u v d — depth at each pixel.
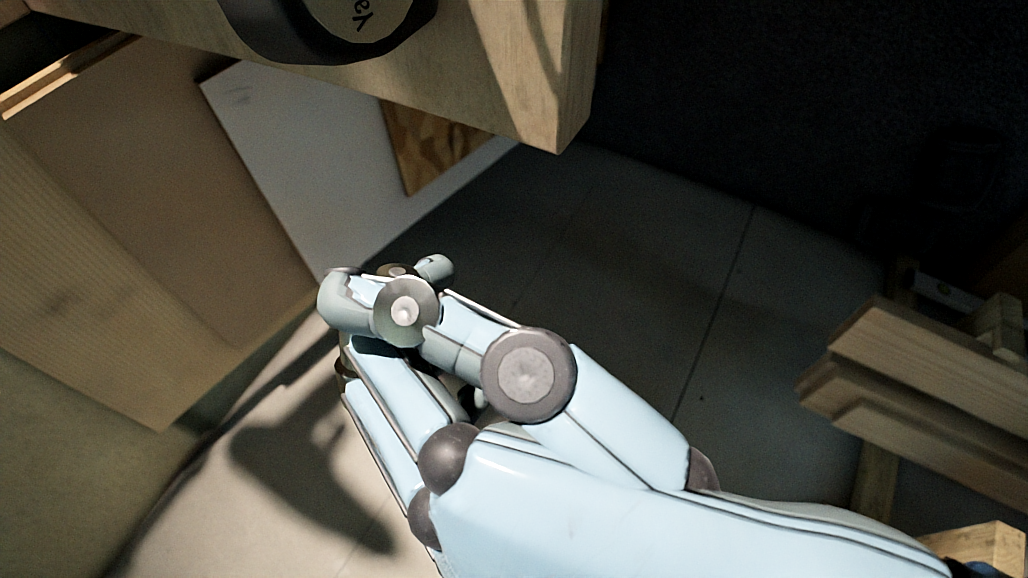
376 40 0.157
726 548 0.091
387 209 0.860
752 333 1.003
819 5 0.773
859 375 0.735
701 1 0.879
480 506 0.101
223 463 0.877
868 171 0.967
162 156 0.512
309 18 0.134
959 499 0.799
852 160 0.969
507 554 0.103
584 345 0.997
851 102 0.877
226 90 0.512
